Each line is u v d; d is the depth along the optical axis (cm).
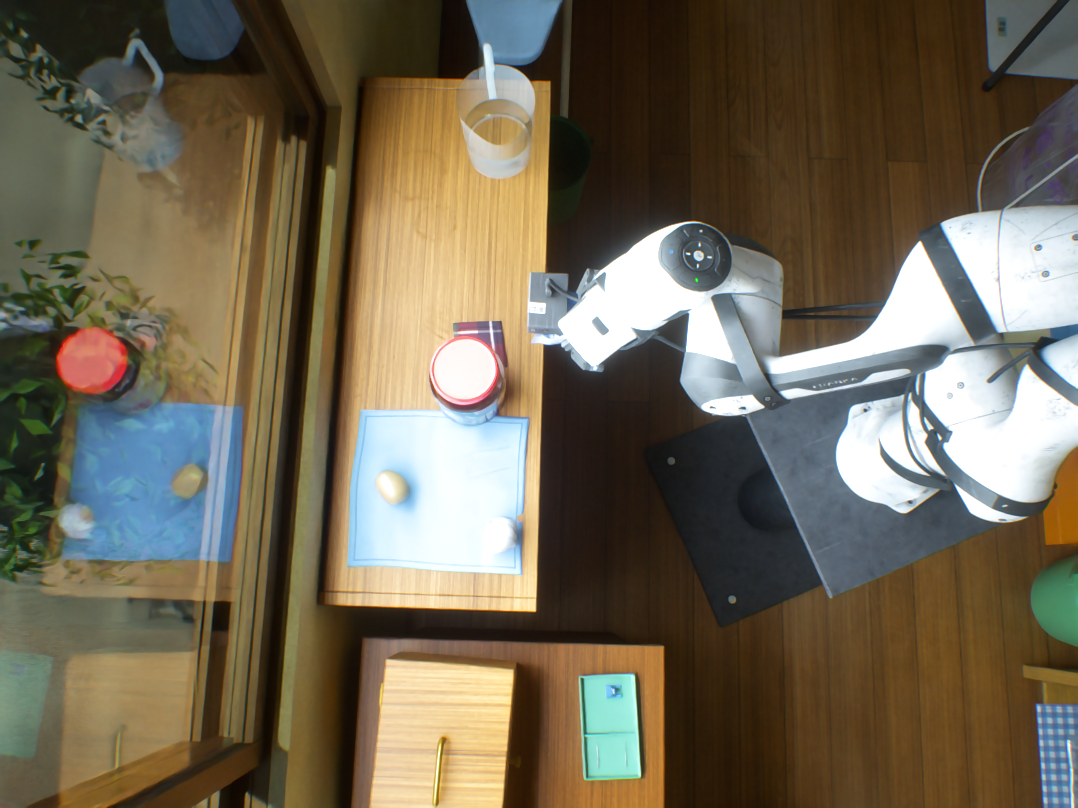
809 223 225.4
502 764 117.3
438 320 126.3
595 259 223.5
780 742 198.8
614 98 233.1
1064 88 233.5
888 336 79.2
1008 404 102.3
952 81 233.9
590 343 94.8
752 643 203.4
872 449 128.9
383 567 118.9
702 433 212.6
